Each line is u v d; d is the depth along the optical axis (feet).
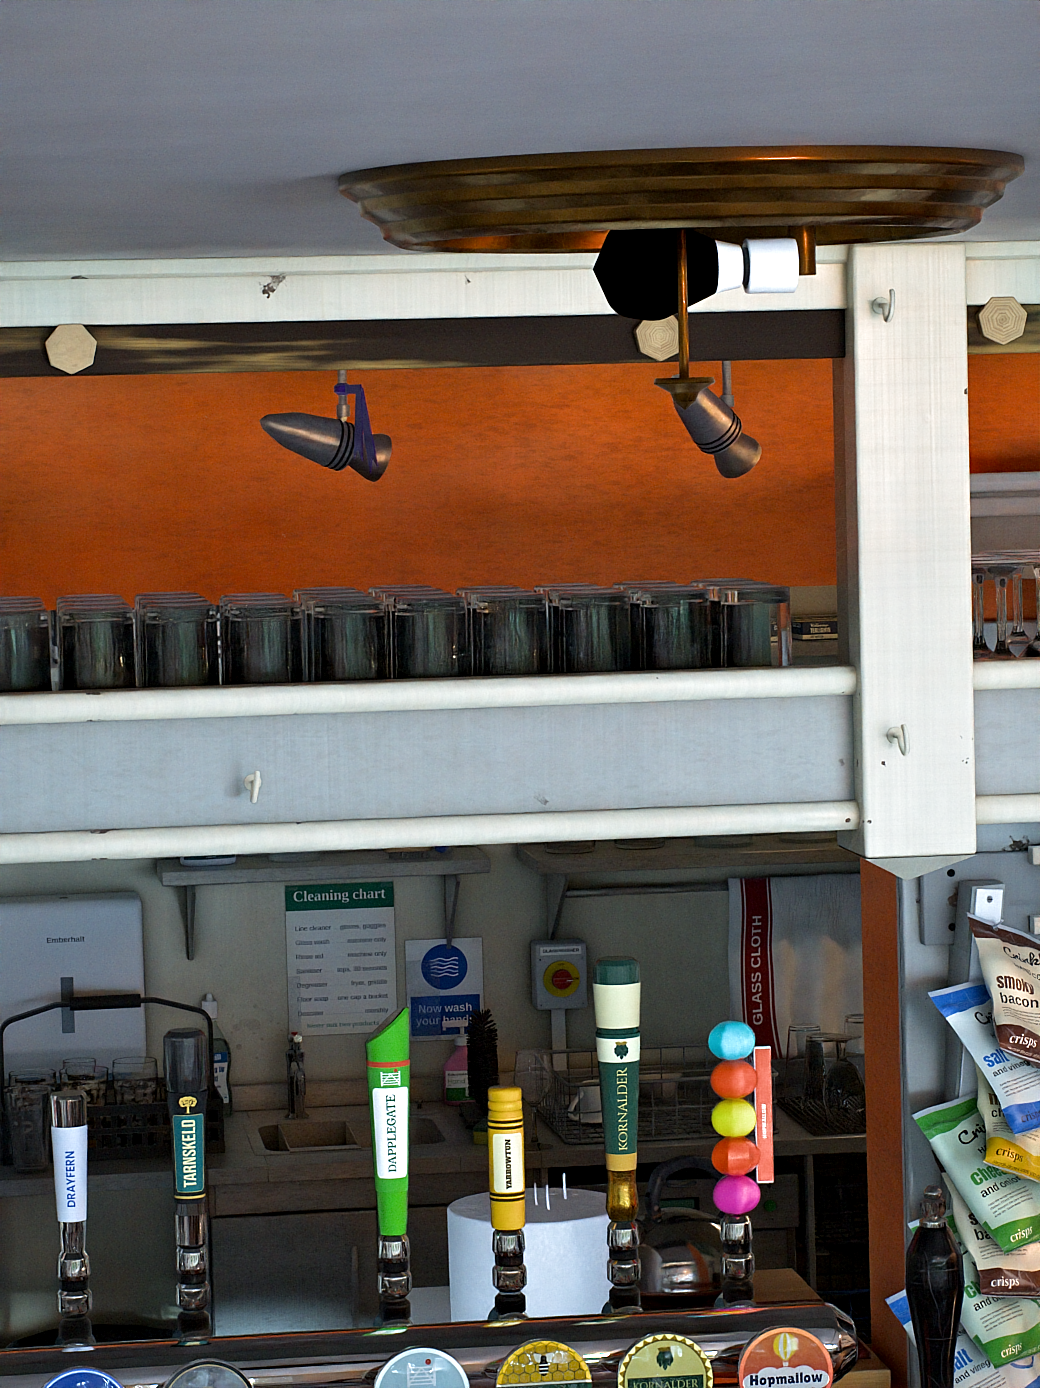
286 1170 23.807
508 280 10.718
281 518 15.678
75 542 15.578
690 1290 17.379
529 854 25.317
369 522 15.726
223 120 5.782
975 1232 15.487
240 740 10.727
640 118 5.946
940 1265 12.334
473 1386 12.078
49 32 4.438
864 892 16.691
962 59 5.086
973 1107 15.731
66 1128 12.374
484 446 15.767
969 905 15.762
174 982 25.622
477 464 15.768
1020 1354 15.441
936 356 10.800
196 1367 11.777
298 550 15.695
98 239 9.406
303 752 10.752
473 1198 17.359
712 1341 12.173
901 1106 16.156
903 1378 16.312
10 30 4.407
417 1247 23.949
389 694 10.717
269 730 10.736
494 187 6.767
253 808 10.743
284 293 10.640
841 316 10.878
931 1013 16.042
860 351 10.771
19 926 25.042
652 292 7.292
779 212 6.730
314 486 15.688
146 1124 24.165
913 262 10.775
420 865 25.057
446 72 5.066
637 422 15.843
